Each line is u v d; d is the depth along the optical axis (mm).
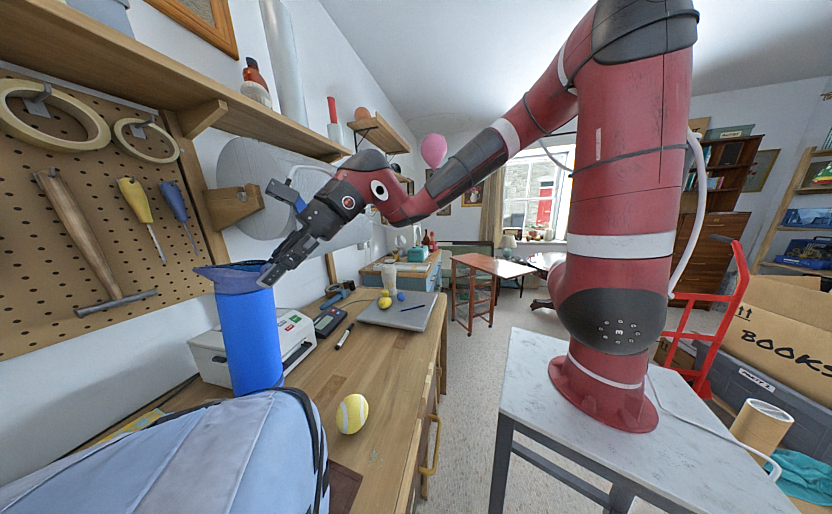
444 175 404
